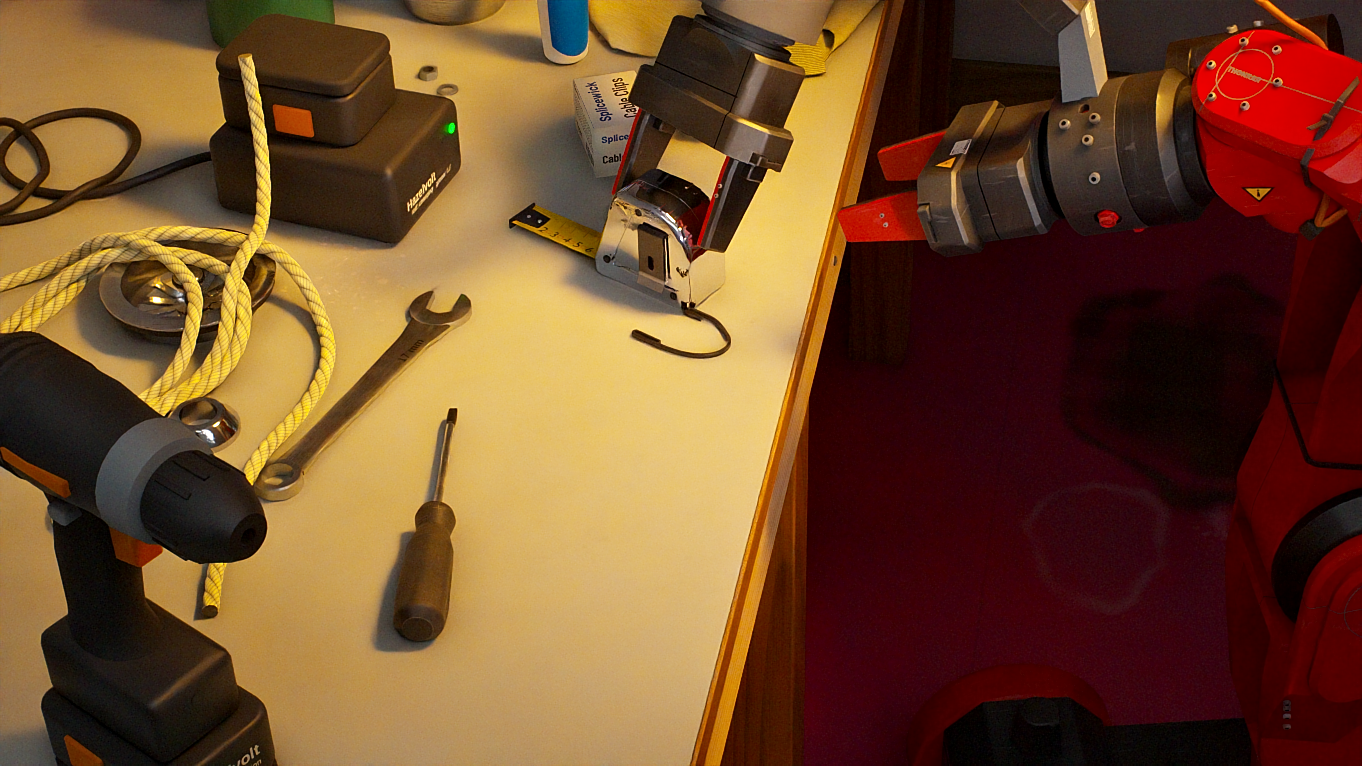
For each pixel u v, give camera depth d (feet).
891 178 4.731
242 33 5.036
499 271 4.937
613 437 4.486
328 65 4.916
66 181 5.262
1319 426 5.164
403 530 4.285
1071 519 8.649
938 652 8.111
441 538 4.155
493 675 3.981
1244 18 10.191
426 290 4.889
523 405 4.571
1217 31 10.256
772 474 4.438
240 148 4.997
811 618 8.262
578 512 4.314
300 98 4.912
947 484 8.825
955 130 4.512
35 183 5.192
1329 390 5.097
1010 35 10.470
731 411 4.541
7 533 4.302
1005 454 8.958
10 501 4.375
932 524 8.646
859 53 5.634
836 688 7.984
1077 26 4.194
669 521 4.288
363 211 4.970
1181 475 8.834
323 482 4.399
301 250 5.018
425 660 4.014
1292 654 5.441
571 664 3.998
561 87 5.538
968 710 7.056
